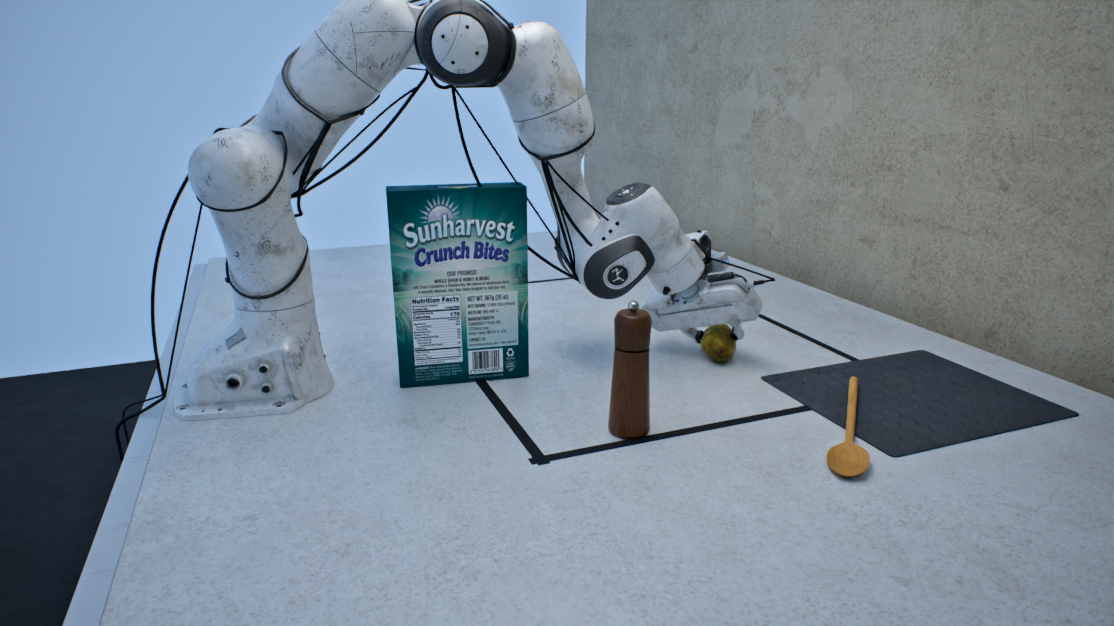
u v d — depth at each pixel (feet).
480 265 3.438
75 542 7.088
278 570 2.225
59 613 6.139
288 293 3.258
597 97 9.096
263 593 2.125
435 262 3.385
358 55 2.909
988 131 4.193
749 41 6.148
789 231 5.938
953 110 4.392
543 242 6.758
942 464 2.827
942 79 4.439
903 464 2.828
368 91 3.028
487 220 3.378
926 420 3.176
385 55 2.953
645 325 2.887
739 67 6.317
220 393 3.271
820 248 5.617
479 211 3.356
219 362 3.240
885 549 2.315
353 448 2.966
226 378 3.200
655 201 3.453
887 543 2.345
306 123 3.045
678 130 7.378
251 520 2.480
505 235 3.419
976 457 2.878
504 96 3.173
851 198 5.255
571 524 2.452
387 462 2.855
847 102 5.187
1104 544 2.337
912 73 4.640
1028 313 4.089
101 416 9.767
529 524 2.452
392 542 2.359
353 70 2.931
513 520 2.475
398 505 2.565
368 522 2.466
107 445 8.985
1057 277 3.912
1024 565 2.237
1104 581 2.164
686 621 2.010
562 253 3.573
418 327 3.464
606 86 8.821
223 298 5.035
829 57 5.302
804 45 5.532
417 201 3.279
